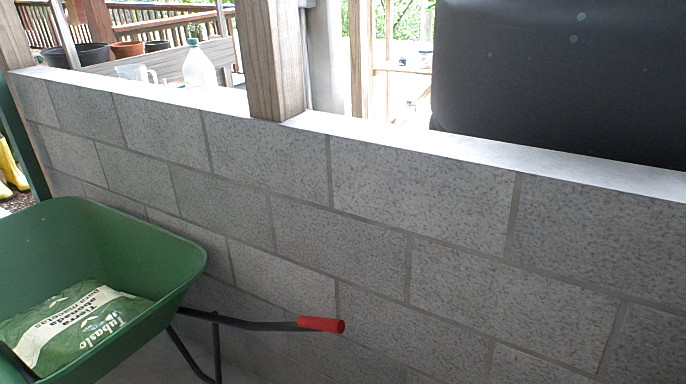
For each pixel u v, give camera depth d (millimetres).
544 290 823
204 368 1646
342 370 1294
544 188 743
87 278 1512
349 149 935
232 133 1119
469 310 941
